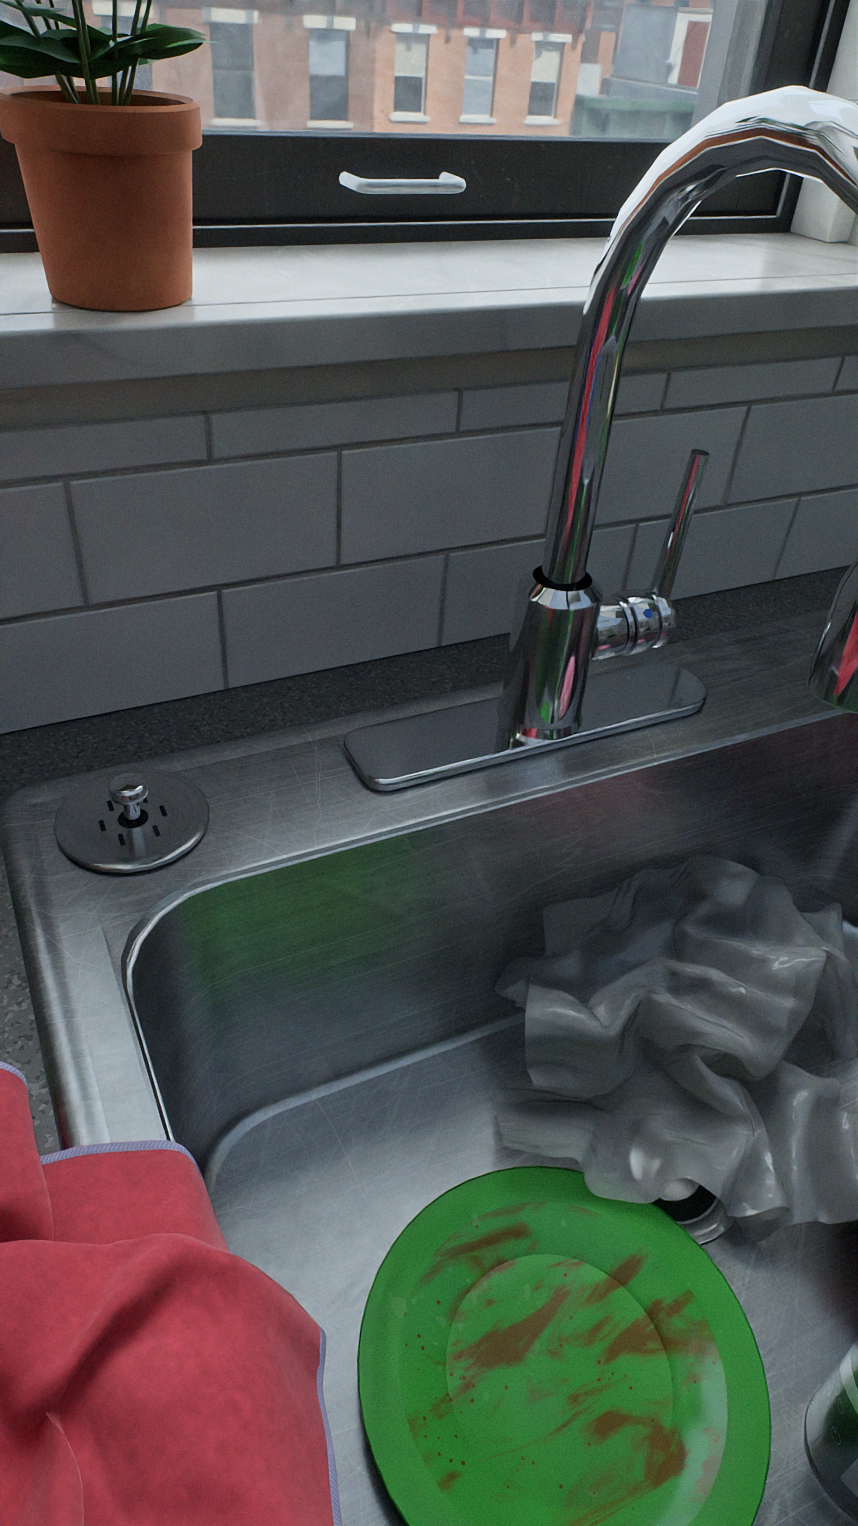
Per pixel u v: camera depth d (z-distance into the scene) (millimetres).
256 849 508
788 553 780
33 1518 280
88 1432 300
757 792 655
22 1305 309
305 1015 575
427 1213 540
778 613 751
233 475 541
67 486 505
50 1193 359
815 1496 464
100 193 434
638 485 671
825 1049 666
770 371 663
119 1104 390
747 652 697
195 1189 368
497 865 578
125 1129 381
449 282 561
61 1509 278
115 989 433
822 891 750
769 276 630
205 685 614
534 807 564
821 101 327
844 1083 646
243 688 626
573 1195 554
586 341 463
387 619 645
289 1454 308
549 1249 538
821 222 736
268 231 605
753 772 641
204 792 541
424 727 588
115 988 434
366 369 548
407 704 617
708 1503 444
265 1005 555
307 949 545
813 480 743
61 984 432
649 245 421
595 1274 531
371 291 533
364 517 592
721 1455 460
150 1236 341
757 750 629
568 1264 534
